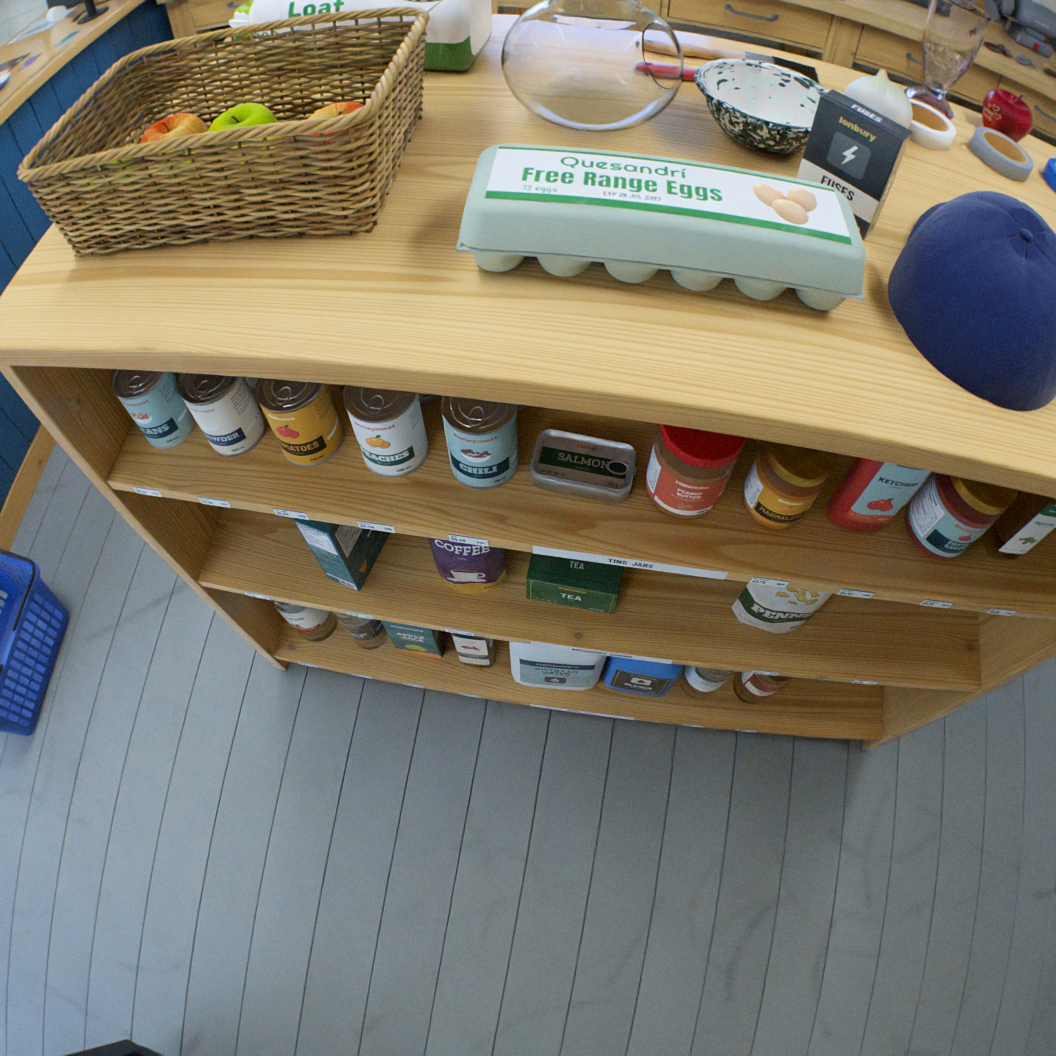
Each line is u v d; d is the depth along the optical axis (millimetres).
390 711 1447
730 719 1343
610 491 736
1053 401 491
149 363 517
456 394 507
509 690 1371
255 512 1102
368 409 686
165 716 1420
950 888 1237
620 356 493
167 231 537
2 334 522
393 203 574
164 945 1176
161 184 480
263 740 1408
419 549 1076
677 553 734
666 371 487
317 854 1301
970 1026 1062
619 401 486
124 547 1609
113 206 499
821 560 730
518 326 505
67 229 517
